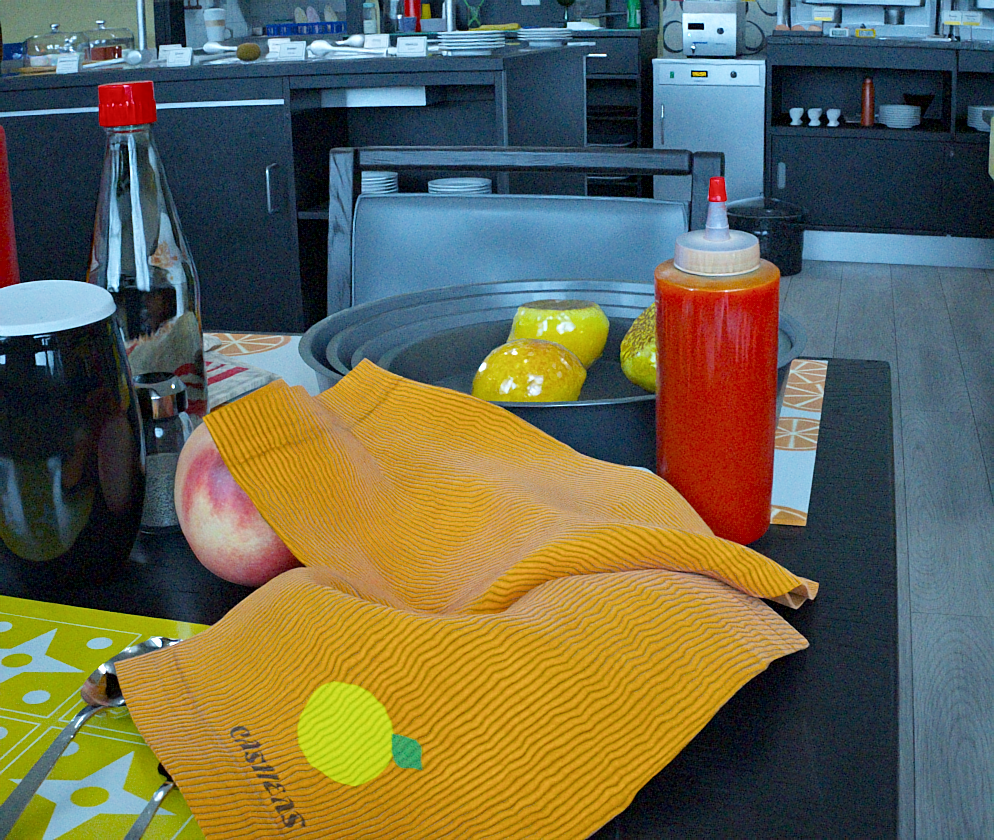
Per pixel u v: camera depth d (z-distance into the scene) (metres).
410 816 0.420
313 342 0.820
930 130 4.942
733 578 0.525
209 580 0.618
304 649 0.464
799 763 0.456
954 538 2.505
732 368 0.600
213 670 0.485
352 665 0.451
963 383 3.521
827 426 0.820
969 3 5.086
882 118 5.036
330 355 0.802
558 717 0.433
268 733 0.451
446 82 3.187
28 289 0.610
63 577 0.597
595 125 5.894
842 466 0.750
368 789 0.429
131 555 0.647
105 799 0.431
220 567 0.584
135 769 0.450
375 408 0.678
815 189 5.107
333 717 0.449
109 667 0.502
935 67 4.816
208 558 0.585
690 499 0.632
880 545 0.640
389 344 0.884
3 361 0.558
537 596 0.483
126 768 0.450
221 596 0.601
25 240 3.663
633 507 0.598
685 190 5.336
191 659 0.494
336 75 3.252
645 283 0.954
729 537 0.636
